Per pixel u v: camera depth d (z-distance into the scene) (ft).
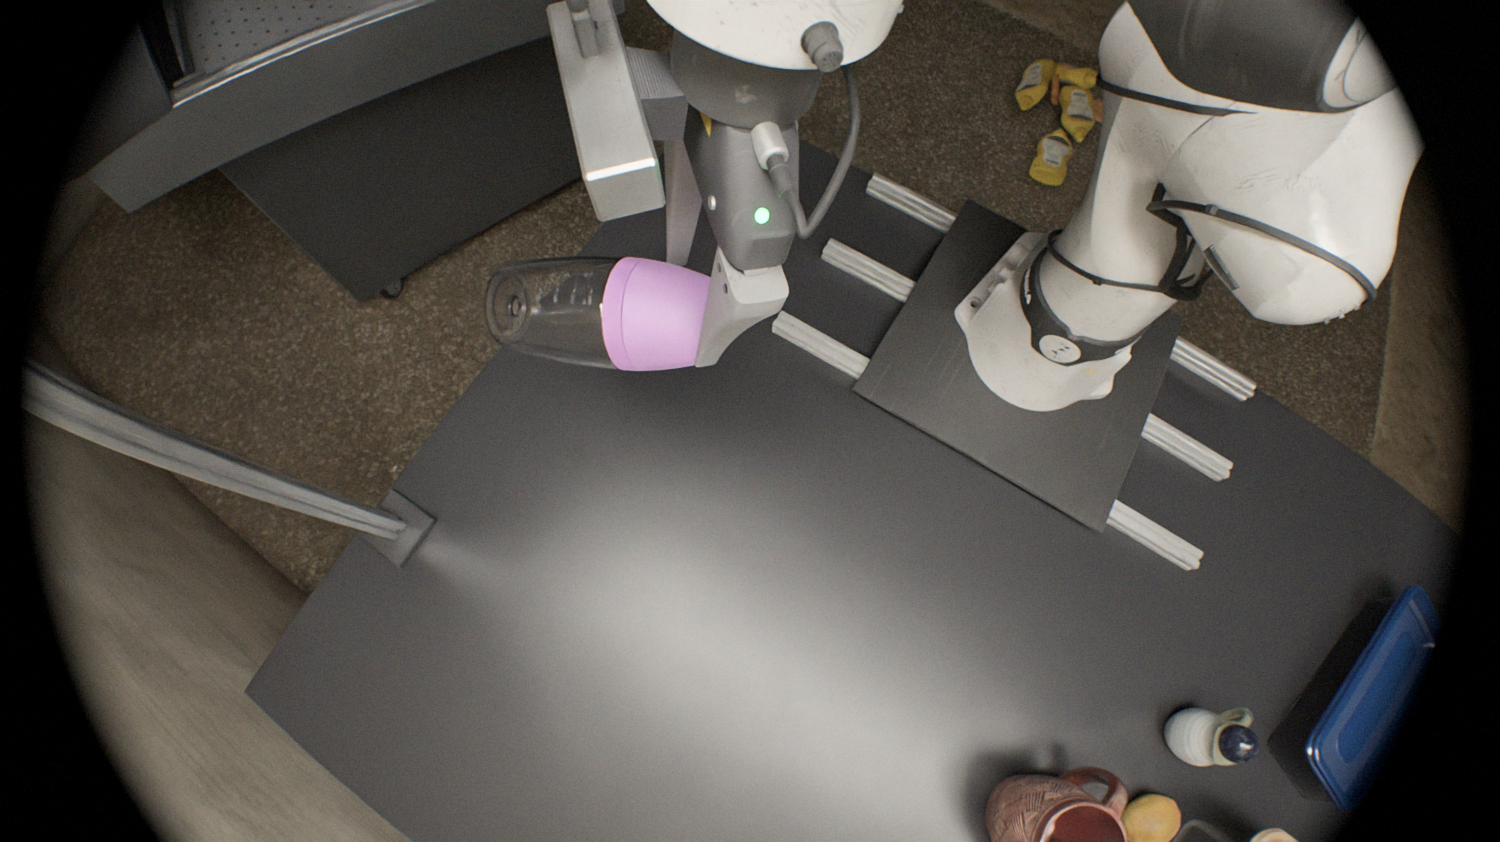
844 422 2.235
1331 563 2.087
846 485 2.161
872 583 2.056
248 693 1.889
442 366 4.873
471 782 1.834
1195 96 1.129
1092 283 1.589
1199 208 1.153
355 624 1.977
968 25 6.213
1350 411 4.894
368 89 2.857
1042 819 1.500
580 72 0.704
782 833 1.810
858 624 2.014
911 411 2.161
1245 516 2.144
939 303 2.300
